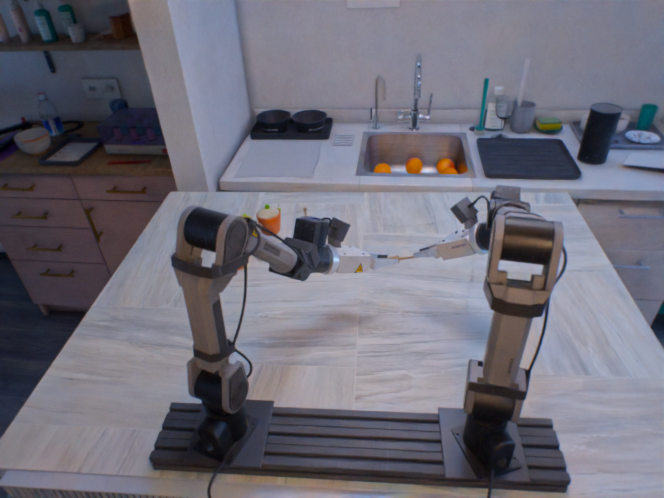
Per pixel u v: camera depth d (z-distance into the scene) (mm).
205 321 721
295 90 2181
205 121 1737
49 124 2108
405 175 1797
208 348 749
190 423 926
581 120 1990
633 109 2047
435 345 1107
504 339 677
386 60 2056
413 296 1242
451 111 2133
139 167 1956
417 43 2000
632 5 1826
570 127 2072
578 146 1928
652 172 1736
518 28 1921
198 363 783
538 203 1569
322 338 1140
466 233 1037
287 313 1213
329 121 2218
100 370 1093
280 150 2022
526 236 623
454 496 836
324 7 1964
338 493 850
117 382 1064
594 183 1692
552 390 996
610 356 1060
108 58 2203
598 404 965
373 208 1590
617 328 1124
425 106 2150
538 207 1550
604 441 902
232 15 1968
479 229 996
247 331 1170
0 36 2039
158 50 1509
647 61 1932
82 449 937
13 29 2179
